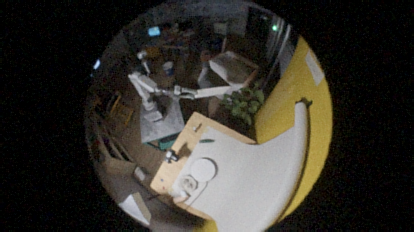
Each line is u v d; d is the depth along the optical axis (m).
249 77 1.220
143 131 1.025
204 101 2.006
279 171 0.338
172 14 3.281
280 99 0.734
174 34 2.260
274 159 0.443
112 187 0.559
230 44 3.164
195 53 2.796
